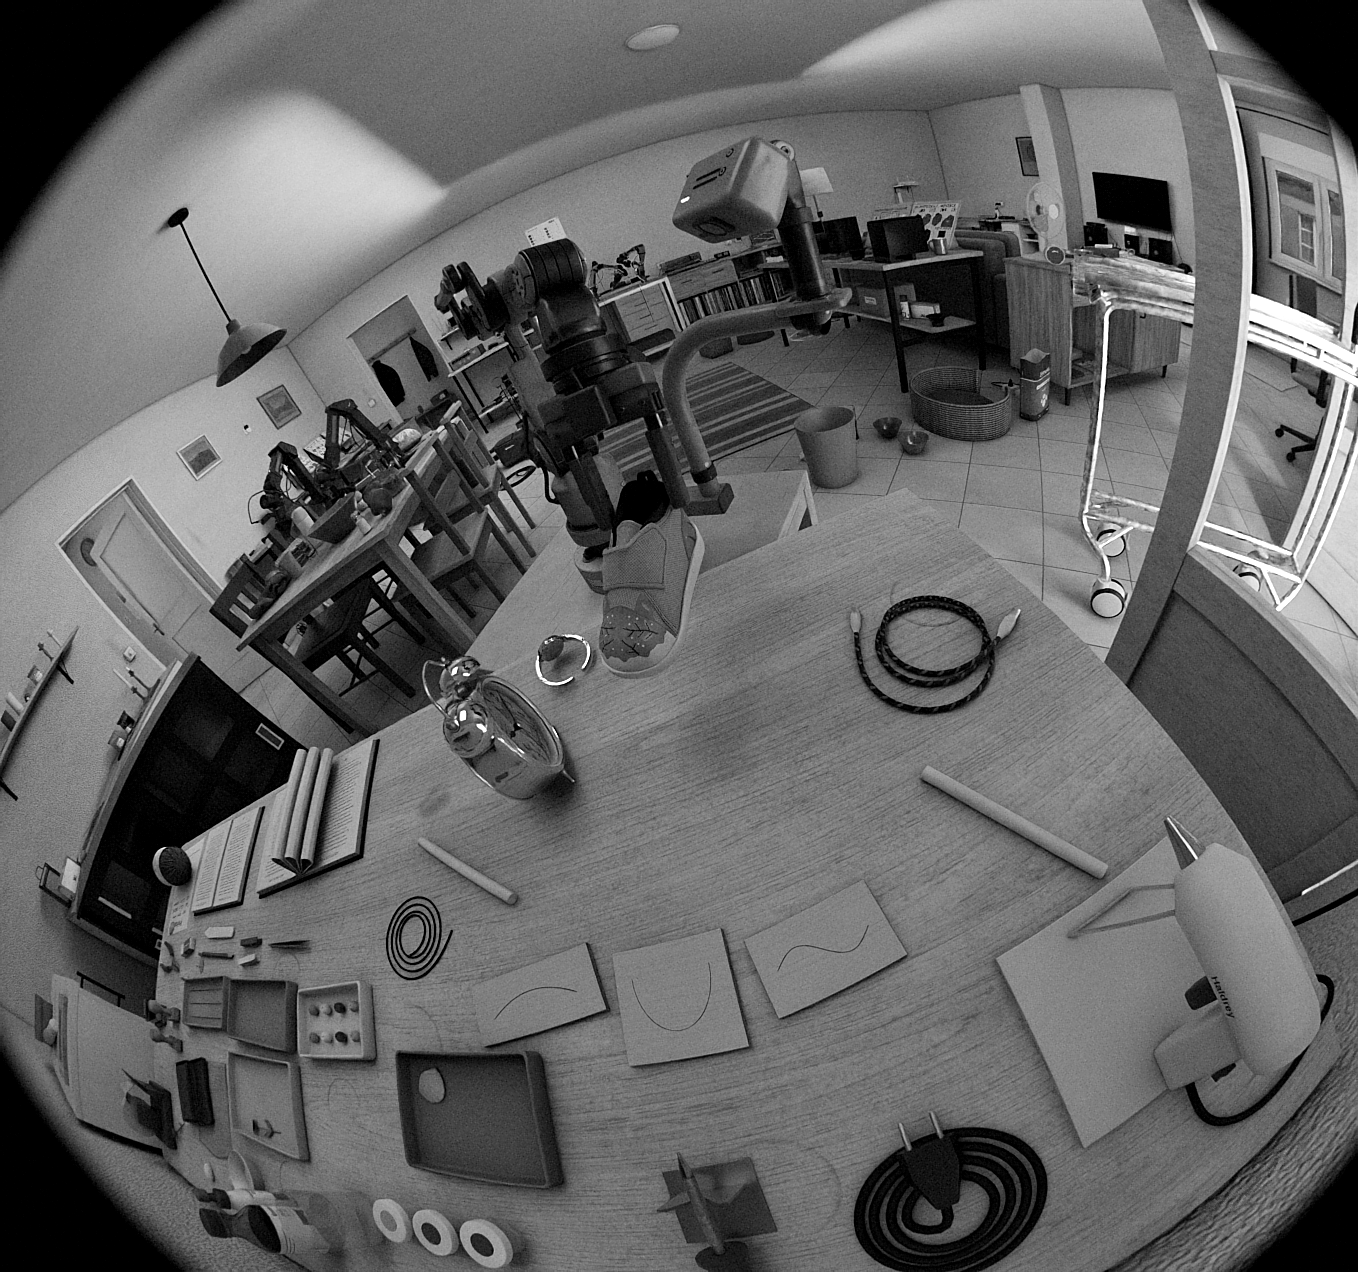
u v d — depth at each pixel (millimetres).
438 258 3787
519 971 308
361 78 570
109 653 1366
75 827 835
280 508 1485
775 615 480
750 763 381
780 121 3500
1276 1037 52
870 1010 236
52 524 907
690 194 257
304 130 664
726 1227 154
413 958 340
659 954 295
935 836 296
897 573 465
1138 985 172
